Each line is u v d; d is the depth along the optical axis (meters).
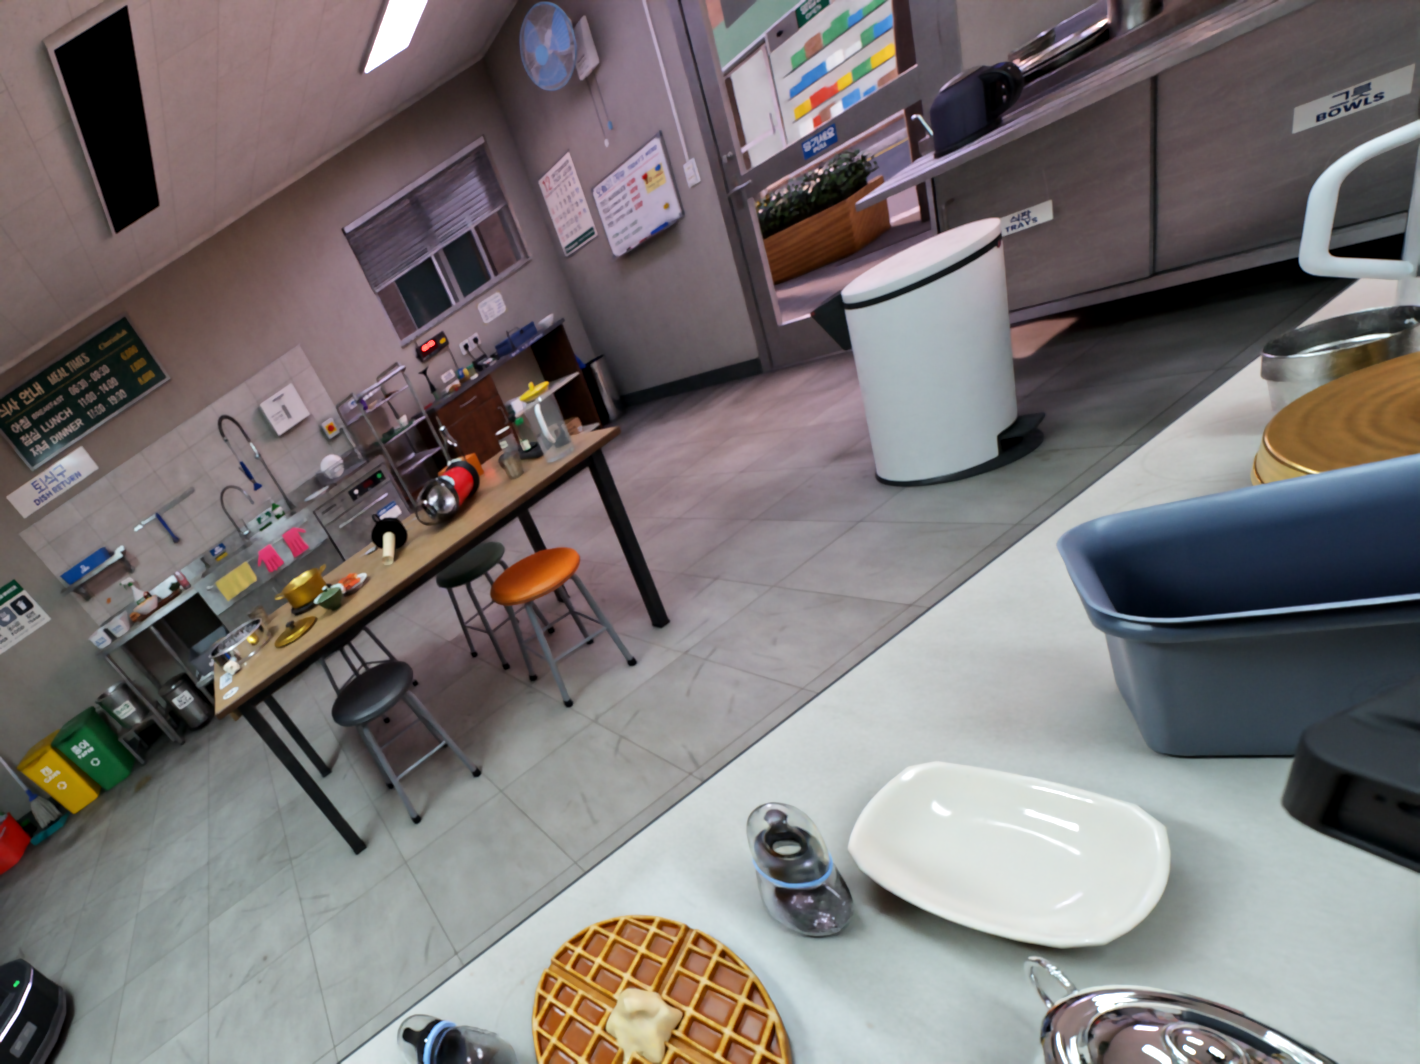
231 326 3.986
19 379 3.748
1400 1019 0.260
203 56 2.312
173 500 4.184
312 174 3.864
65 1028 2.104
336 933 1.726
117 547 4.177
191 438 4.107
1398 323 0.475
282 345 4.104
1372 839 0.127
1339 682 0.313
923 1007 0.349
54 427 3.863
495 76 3.945
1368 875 0.297
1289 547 0.350
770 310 3.351
